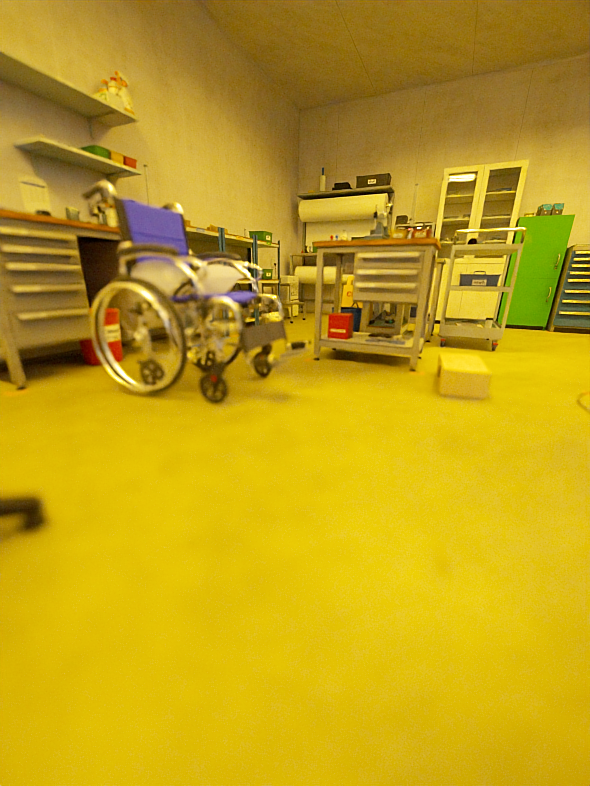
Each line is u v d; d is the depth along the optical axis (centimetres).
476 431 134.3
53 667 51.5
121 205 149.9
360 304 311.2
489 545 76.6
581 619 60.1
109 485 96.3
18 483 96.5
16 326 167.4
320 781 40.3
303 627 58.0
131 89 257.2
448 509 88.4
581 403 167.1
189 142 316.4
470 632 57.6
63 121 218.8
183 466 106.4
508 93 395.9
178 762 41.6
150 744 43.2
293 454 114.7
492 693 49.1
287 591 64.6
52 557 71.5
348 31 334.1
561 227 377.2
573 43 346.0
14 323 166.5
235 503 89.4
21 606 60.9
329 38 344.2
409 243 197.3
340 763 41.8
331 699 48.1
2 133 191.8
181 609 60.8
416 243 196.4
